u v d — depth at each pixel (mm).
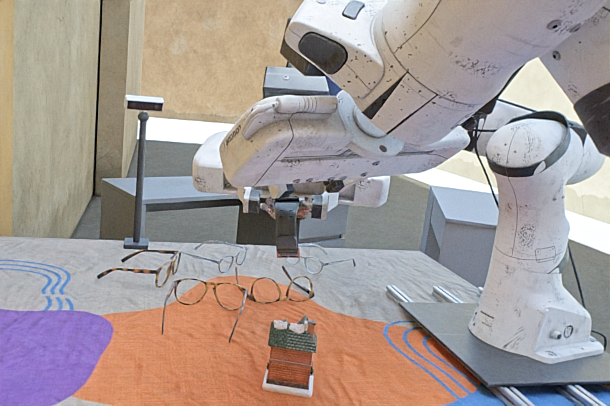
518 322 878
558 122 856
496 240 917
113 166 5224
